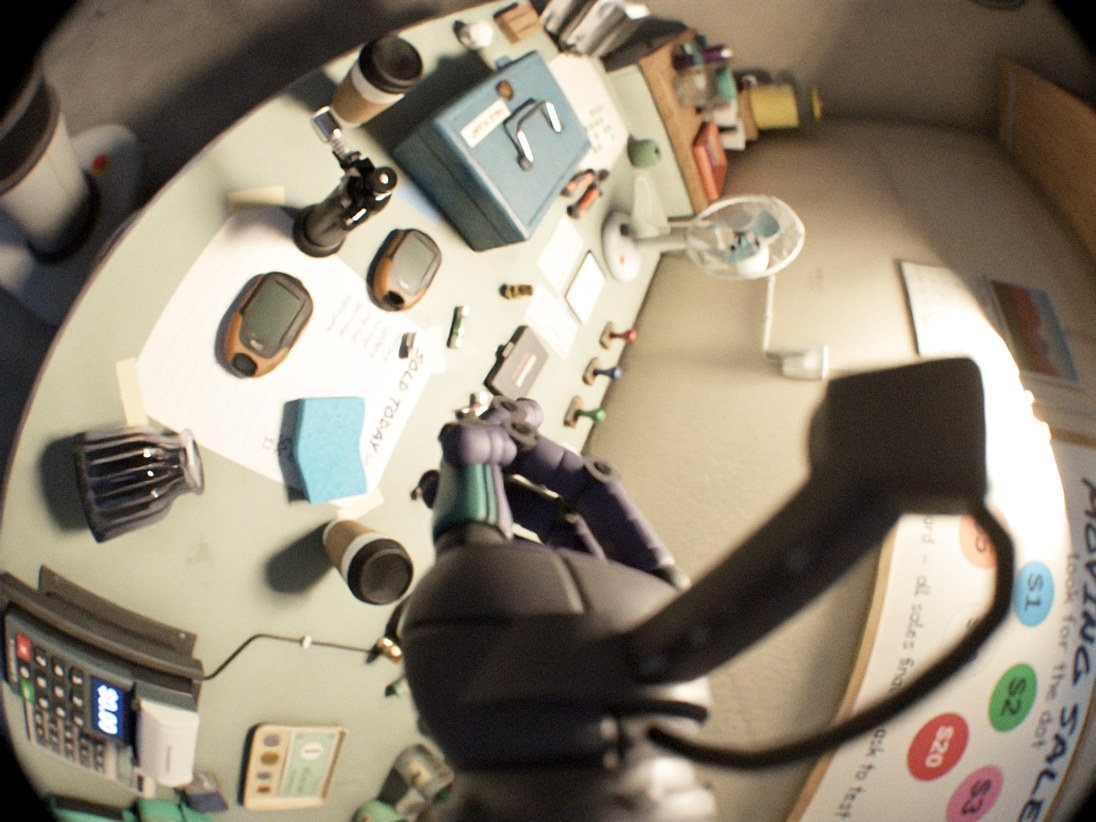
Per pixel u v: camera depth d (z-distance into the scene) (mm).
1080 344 253
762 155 1013
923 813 144
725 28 860
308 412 288
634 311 832
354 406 325
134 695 95
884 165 734
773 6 682
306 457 290
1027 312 358
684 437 649
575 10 392
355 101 225
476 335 474
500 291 496
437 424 443
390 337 374
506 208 365
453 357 449
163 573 188
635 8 382
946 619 289
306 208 263
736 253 539
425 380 420
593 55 465
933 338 476
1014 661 185
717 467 592
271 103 199
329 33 619
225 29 352
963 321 449
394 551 290
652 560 73
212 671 213
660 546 77
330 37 629
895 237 615
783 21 722
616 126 676
